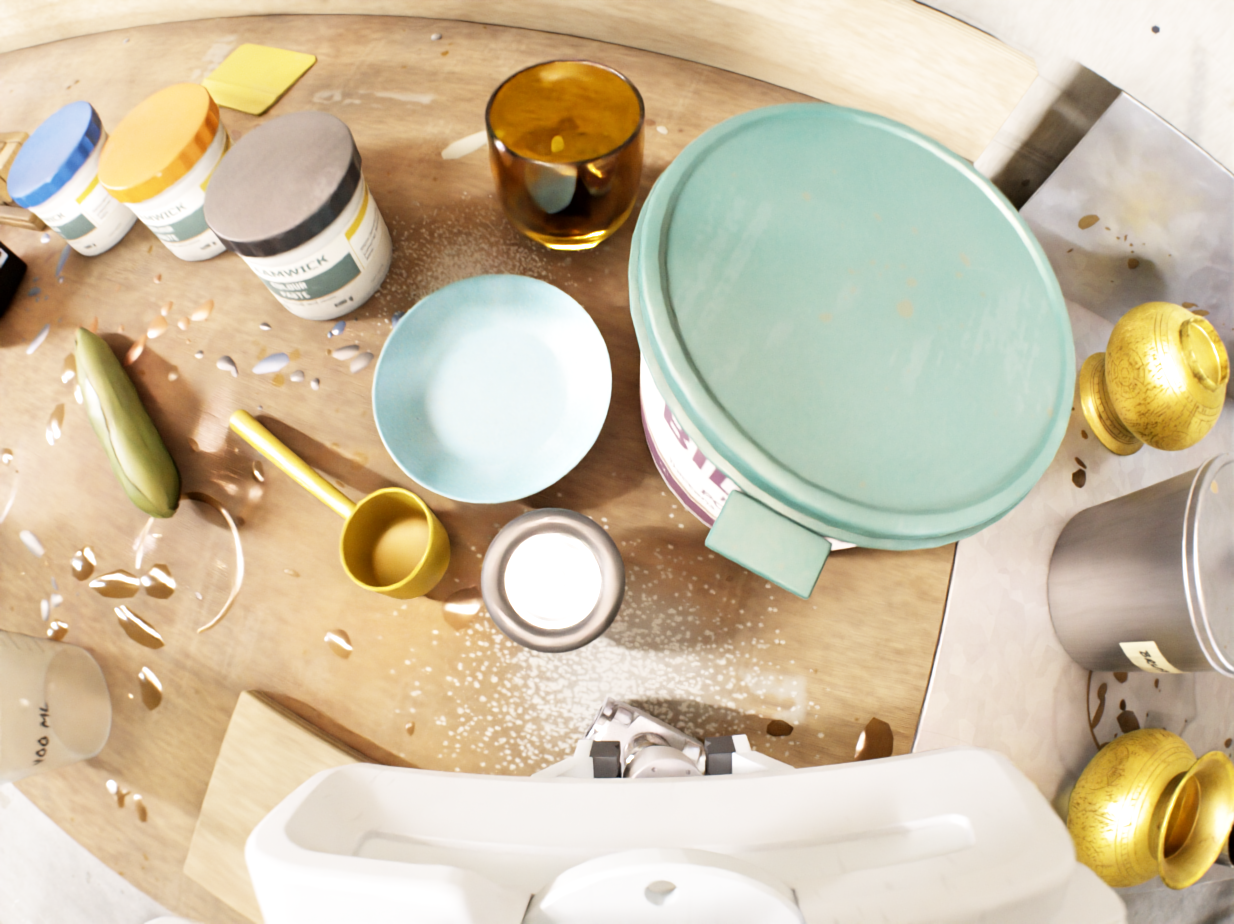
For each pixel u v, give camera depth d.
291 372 0.321
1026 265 0.204
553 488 0.309
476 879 0.099
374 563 0.291
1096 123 0.296
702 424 0.183
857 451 0.181
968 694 0.378
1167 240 0.344
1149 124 0.269
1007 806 0.113
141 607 0.283
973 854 0.099
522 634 0.246
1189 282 0.365
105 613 0.281
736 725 0.280
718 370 0.187
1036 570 0.402
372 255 0.311
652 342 0.192
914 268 0.200
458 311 0.319
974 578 0.400
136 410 0.285
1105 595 0.329
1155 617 0.281
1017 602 0.396
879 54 0.328
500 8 0.381
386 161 0.361
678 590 0.297
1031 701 0.376
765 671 0.288
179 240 0.314
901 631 0.293
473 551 0.299
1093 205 0.359
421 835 0.128
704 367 0.187
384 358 0.302
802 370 0.188
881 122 0.217
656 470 0.312
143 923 0.917
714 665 0.288
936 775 0.137
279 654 0.282
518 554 0.259
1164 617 0.273
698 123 0.374
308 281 0.288
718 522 0.182
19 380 0.317
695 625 0.293
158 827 0.250
